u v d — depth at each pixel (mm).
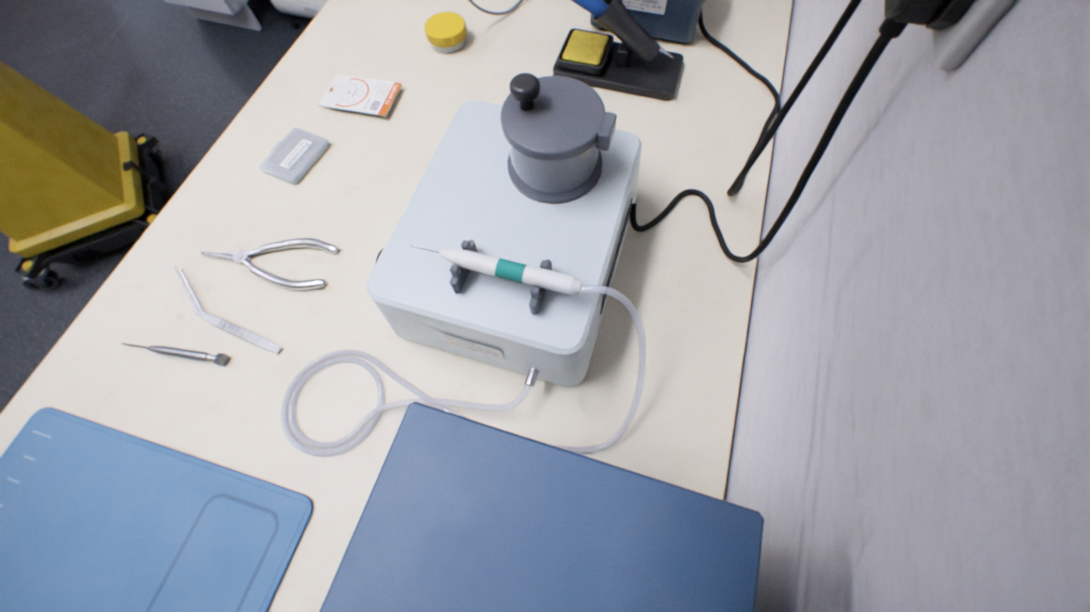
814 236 329
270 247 465
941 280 183
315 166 518
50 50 1787
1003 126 171
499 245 368
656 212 478
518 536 174
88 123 1281
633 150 405
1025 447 129
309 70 586
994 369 147
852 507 202
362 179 508
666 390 399
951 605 140
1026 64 168
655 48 523
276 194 503
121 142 1365
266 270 462
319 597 342
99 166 1242
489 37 602
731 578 167
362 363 418
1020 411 134
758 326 405
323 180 509
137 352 429
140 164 1407
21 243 1221
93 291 1325
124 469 381
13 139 1054
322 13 634
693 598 164
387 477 185
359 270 459
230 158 527
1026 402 133
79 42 1802
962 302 168
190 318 442
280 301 447
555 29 605
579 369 368
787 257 376
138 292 456
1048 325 132
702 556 170
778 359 336
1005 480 133
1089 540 108
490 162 404
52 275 1308
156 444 390
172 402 408
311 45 606
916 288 197
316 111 554
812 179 365
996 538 131
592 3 494
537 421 391
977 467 143
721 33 592
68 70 1734
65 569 351
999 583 127
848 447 217
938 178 202
